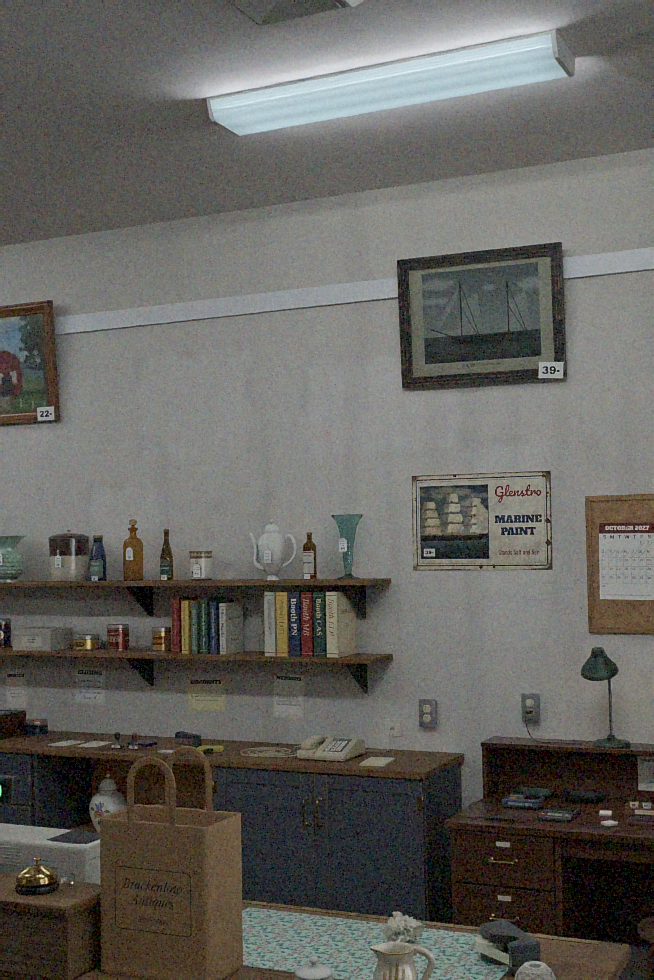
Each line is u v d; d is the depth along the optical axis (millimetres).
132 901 2403
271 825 4945
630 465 4849
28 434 6096
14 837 2704
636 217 4875
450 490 5156
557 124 4572
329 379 5414
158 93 4194
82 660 5910
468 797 5077
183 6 3531
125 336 5875
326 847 4834
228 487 5608
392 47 3845
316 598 5152
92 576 5696
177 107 4329
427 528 5193
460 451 5147
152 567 5763
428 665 5171
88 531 5923
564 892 4332
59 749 5375
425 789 4695
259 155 4868
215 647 5387
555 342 4953
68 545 5735
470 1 3531
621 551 4841
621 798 4786
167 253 5793
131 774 2415
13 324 6092
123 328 5882
